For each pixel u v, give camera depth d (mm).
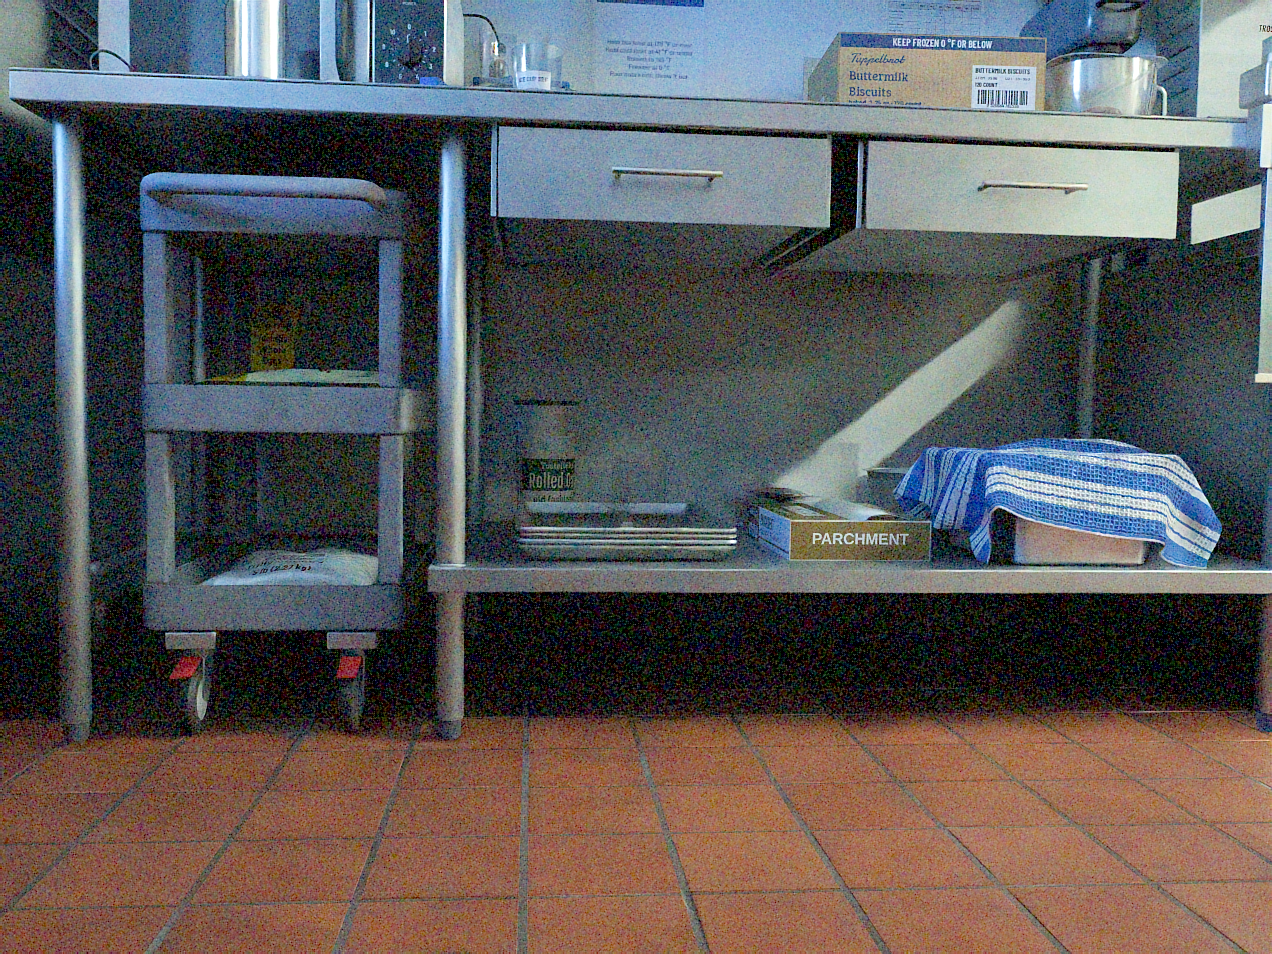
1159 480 1688
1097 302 2266
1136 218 1596
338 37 1666
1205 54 2127
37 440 1749
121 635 2224
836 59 1598
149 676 1944
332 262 1874
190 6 1706
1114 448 1809
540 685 1926
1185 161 1834
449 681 1586
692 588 1599
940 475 1819
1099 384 2379
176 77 1456
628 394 2291
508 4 2224
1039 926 1047
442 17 1726
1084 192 1587
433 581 1566
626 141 1526
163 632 2231
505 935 1008
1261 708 1711
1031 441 1804
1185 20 2171
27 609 1721
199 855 1176
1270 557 1695
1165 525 1670
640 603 2314
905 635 2368
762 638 2338
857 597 2355
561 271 2264
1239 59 2134
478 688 1898
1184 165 1863
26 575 1716
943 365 2346
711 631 2331
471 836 1244
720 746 1595
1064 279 2359
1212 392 1989
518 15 2227
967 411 2357
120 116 1542
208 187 1486
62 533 1528
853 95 1593
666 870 1157
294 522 2246
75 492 1527
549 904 1073
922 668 2104
